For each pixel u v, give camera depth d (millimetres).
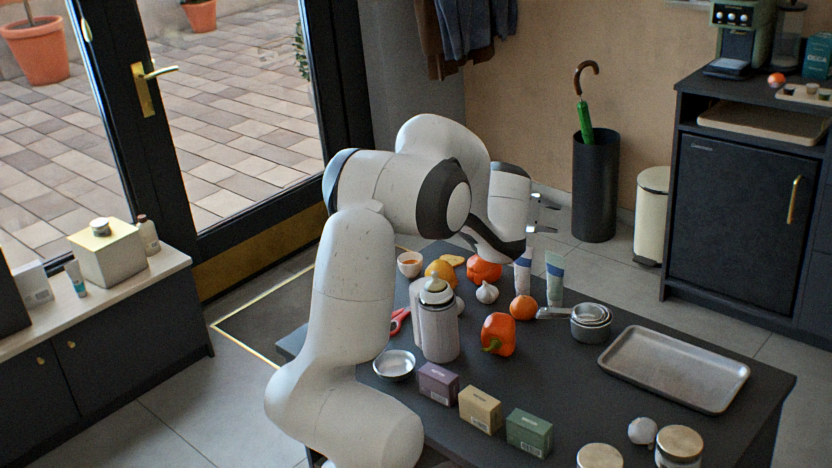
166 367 2795
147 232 2706
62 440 2598
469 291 1772
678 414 1374
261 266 3410
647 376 1462
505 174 1362
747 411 1366
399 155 1042
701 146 2603
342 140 3559
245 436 2555
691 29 2947
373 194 1017
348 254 962
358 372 1555
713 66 2554
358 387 1046
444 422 1409
